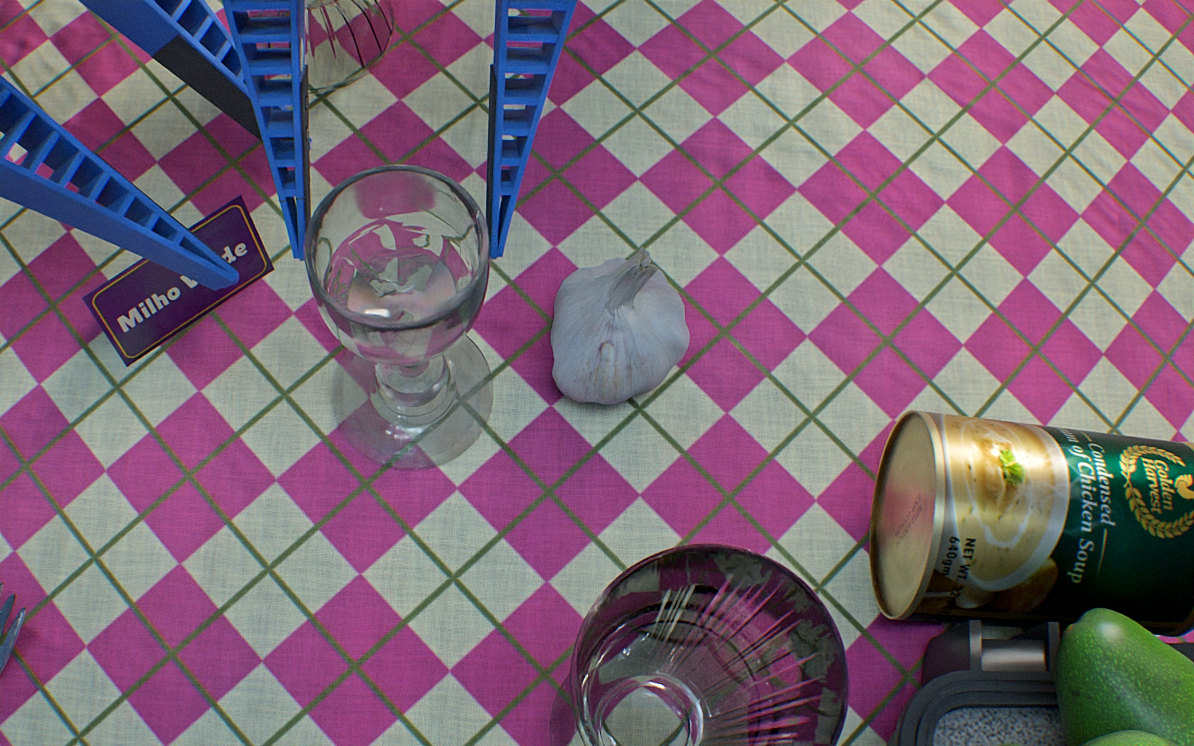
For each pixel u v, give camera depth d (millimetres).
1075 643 370
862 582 472
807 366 502
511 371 491
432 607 454
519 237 512
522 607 457
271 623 447
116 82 525
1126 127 565
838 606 467
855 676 458
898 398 501
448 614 454
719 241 520
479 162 524
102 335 481
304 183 370
